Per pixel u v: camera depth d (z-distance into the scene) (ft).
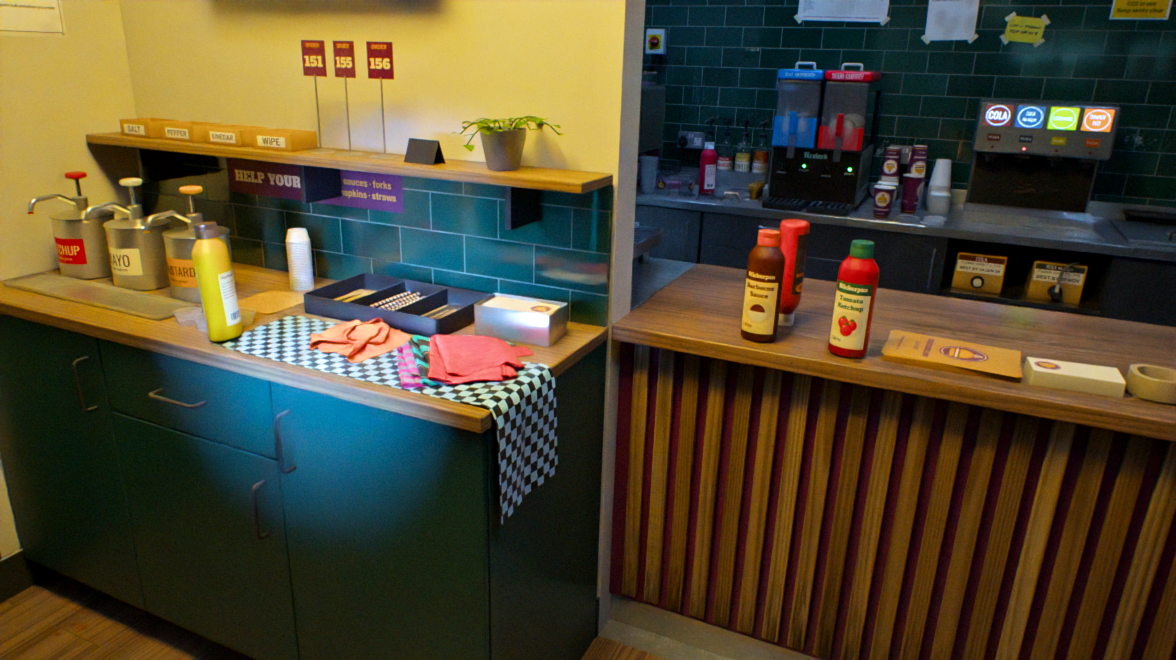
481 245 6.507
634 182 6.253
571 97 5.903
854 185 11.698
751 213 11.846
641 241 7.680
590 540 6.710
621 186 6.019
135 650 6.937
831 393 5.840
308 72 6.474
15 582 7.556
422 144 6.089
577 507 6.309
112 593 7.070
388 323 6.001
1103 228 11.036
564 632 6.497
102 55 7.548
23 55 6.920
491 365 5.248
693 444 6.459
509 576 5.361
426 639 5.444
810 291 7.363
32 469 7.059
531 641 5.893
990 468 5.504
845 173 11.705
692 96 14.022
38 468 7.010
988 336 6.264
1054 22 11.483
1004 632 5.788
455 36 6.174
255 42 7.039
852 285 5.545
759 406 6.184
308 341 5.740
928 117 12.524
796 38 13.026
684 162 14.421
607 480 6.809
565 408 5.769
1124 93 11.366
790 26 13.014
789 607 6.573
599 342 6.133
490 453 4.830
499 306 5.910
